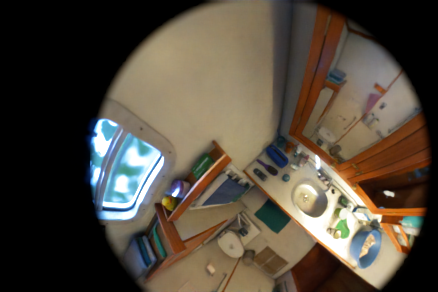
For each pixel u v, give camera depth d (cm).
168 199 22.0
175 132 17.9
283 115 58.6
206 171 29.2
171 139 17.9
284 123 64.6
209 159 29.6
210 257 67.2
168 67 6.4
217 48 9.6
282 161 64.5
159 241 16.8
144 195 15.7
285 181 66.9
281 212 133.6
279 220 129.4
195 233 30.6
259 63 19.7
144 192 16.0
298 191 77.9
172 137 17.9
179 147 21.6
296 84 33.0
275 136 78.8
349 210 53.0
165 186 23.5
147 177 17.5
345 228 47.4
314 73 15.8
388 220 16.0
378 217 31.8
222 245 84.0
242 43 11.3
